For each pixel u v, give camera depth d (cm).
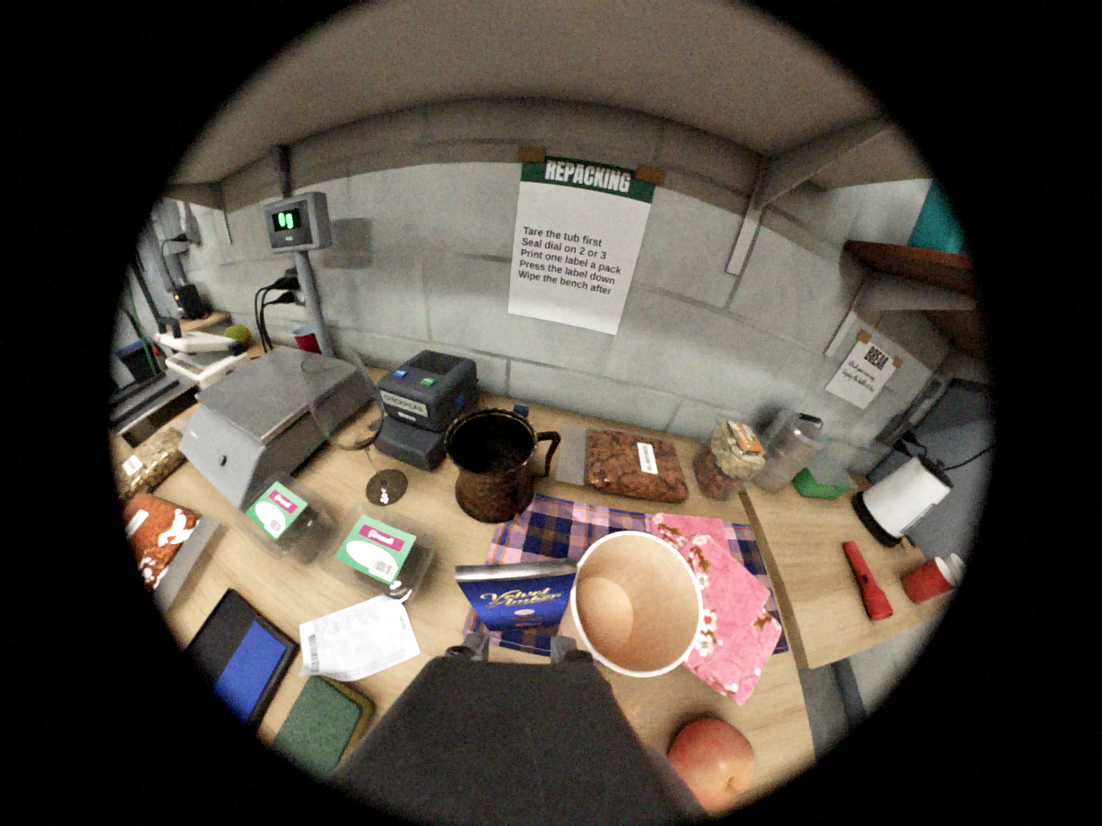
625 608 23.6
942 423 28.7
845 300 29.3
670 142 24.2
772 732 10.7
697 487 42.0
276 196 32.0
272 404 26.9
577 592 24.8
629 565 23.2
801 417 36.3
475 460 39.3
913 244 14.3
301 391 30.6
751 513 39.1
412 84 17.8
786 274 30.7
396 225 36.7
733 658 16.3
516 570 13.3
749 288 34.0
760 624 18.9
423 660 16.7
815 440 33.4
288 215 24.6
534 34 11.2
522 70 16.8
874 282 24.3
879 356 32.0
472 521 31.3
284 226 25.7
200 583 11.8
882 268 21.2
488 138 27.2
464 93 21.4
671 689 16.6
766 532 34.2
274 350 38.8
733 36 6.9
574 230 34.5
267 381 30.5
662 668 11.3
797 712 11.6
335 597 18.7
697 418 51.6
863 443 45.5
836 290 29.0
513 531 31.0
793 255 28.6
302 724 7.2
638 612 22.3
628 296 39.6
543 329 45.9
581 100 22.1
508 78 18.4
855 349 33.2
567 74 17.0
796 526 35.3
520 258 38.4
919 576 18.1
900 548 28.1
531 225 34.9
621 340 44.5
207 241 37.9
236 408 24.0
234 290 49.3
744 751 7.6
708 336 40.7
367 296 46.4
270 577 17.1
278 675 9.9
